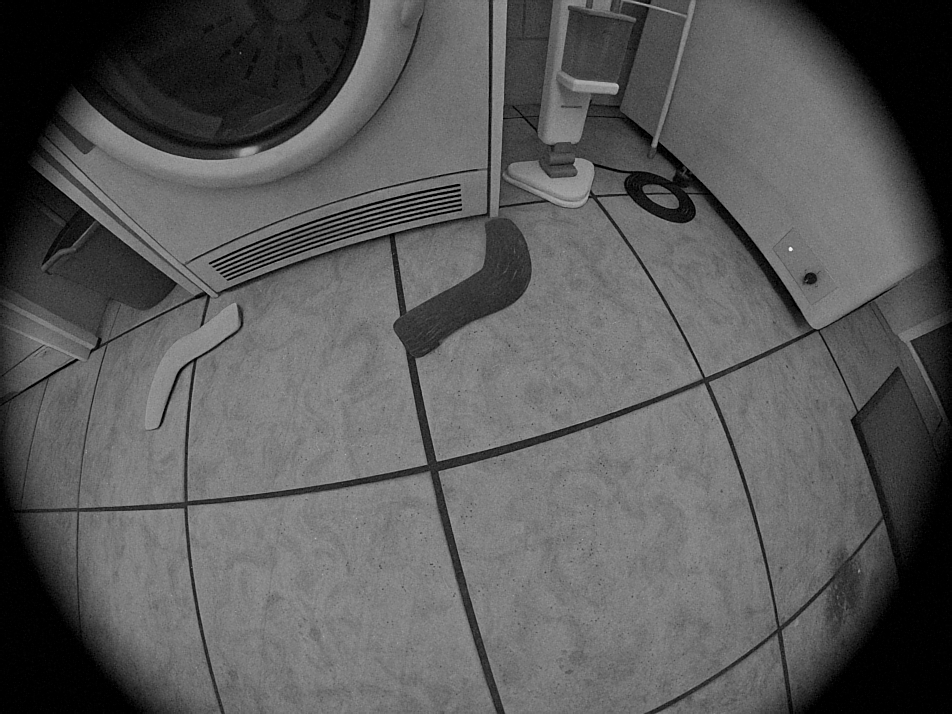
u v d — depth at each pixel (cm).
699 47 36.3
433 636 27.3
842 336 41.6
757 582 26.0
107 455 35.5
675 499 32.8
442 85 28.7
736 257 50.1
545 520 33.2
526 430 37.9
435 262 49.6
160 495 33.3
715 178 50.4
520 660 25.8
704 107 44.0
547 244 50.7
